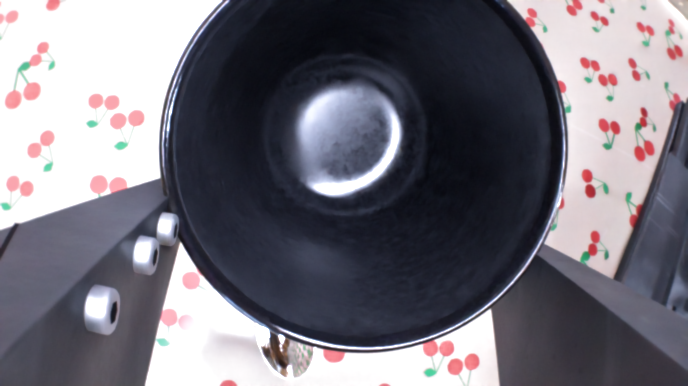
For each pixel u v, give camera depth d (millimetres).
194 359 437
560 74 591
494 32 104
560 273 90
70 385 51
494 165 127
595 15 632
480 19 104
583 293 82
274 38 128
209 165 118
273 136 165
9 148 440
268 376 447
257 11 103
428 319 108
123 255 69
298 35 137
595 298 78
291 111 166
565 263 97
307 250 141
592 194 562
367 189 171
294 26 128
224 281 100
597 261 544
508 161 120
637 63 630
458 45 122
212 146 121
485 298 104
